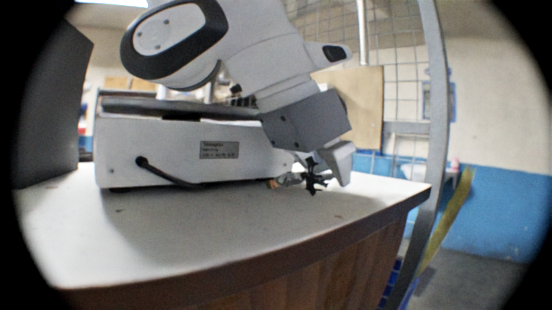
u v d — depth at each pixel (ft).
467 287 3.542
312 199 0.864
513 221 4.282
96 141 0.579
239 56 0.671
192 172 0.823
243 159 0.963
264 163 1.038
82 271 0.236
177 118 1.017
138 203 0.623
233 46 0.662
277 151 1.077
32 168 0.546
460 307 2.911
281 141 0.866
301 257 0.510
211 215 0.611
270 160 1.058
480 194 5.182
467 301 3.033
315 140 0.747
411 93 6.697
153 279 0.287
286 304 0.665
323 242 0.557
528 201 3.970
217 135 0.870
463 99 5.464
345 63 8.405
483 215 5.055
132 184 0.676
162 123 0.722
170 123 0.742
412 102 6.706
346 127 0.789
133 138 0.662
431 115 1.391
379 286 1.289
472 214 5.325
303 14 9.678
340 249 0.621
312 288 0.746
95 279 0.231
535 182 3.830
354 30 7.938
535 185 3.825
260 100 0.774
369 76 1.699
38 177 0.589
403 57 6.718
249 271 0.412
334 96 0.755
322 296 0.808
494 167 4.874
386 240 1.141
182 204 0.676
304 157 0.999
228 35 0.634
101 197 0.612
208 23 0.560
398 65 6.896
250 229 0.541
